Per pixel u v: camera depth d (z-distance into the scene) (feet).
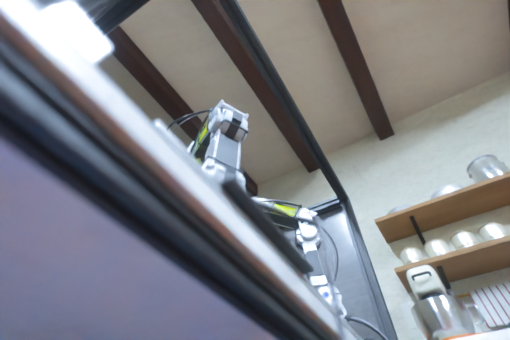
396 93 7.750
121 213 0.639
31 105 0.486
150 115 8.214
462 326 3.334
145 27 6.749
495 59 7.167
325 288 2.388
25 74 0.505
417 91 7.710
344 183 7.793
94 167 0.552
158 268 0.962
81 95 0.572
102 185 0.581
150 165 0.683
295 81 7.555
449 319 3.387
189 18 6.623
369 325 2.034
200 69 7.369
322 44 6.966
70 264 0.950
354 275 3.463
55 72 0.543
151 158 0.670
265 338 1.324
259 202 1.125
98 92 0.593
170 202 0.706
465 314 3.432
